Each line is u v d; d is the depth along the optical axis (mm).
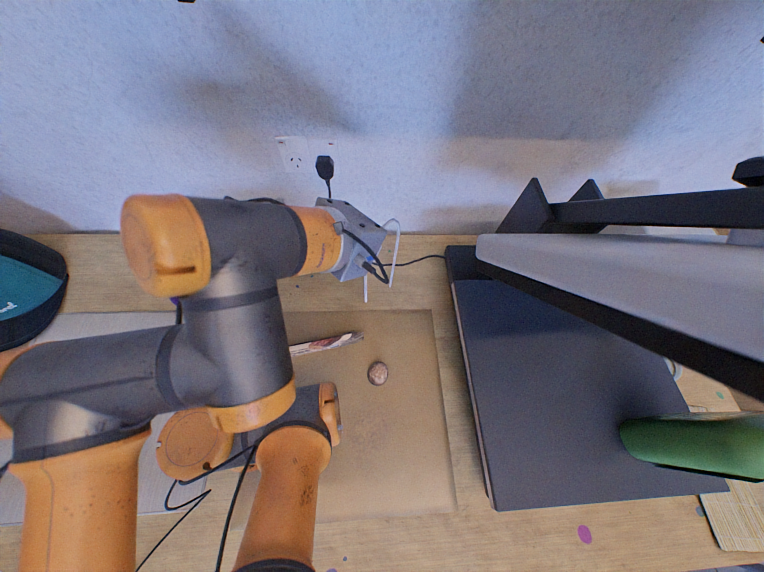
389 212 686
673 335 154
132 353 167
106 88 408
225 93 422
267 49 375
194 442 320
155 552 424
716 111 489
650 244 244
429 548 448
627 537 473
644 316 168
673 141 540
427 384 566
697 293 139
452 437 525
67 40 356
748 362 124
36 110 431
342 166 555
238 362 171
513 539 461
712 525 483
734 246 231
